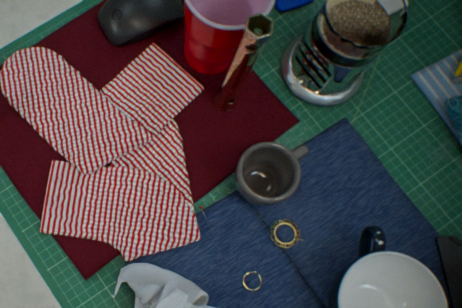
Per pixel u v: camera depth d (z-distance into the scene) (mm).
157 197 600
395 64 655
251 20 495
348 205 610
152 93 635
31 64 643
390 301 578
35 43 657
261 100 641
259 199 555
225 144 627
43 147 624
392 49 660
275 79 649
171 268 591
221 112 636
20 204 609
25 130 629
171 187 602
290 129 634
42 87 635
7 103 637
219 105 630
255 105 639
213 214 606
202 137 629
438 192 617
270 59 655
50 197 605
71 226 596
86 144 608
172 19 642
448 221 609
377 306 577
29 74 640
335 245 599
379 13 564
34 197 609
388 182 617
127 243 582
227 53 590
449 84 648
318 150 626
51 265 593
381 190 615
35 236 600
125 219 593
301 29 666
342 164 622
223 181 618
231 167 620
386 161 625
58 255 595
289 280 589
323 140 629
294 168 563
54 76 640
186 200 605
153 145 621
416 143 631
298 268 592
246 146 627
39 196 610
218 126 632
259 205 576
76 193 606
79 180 609
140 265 569
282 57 651
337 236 601
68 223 597
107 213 600
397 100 644
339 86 608
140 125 608
